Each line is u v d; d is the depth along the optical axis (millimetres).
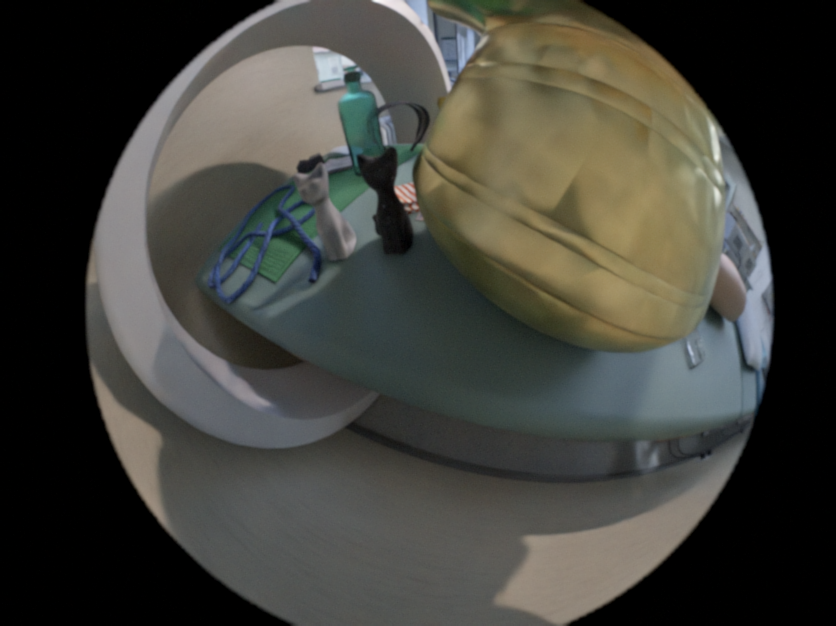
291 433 194
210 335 370
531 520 188
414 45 186
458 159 84
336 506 139
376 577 52
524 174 64
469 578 62
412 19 98
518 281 84
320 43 118
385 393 175
